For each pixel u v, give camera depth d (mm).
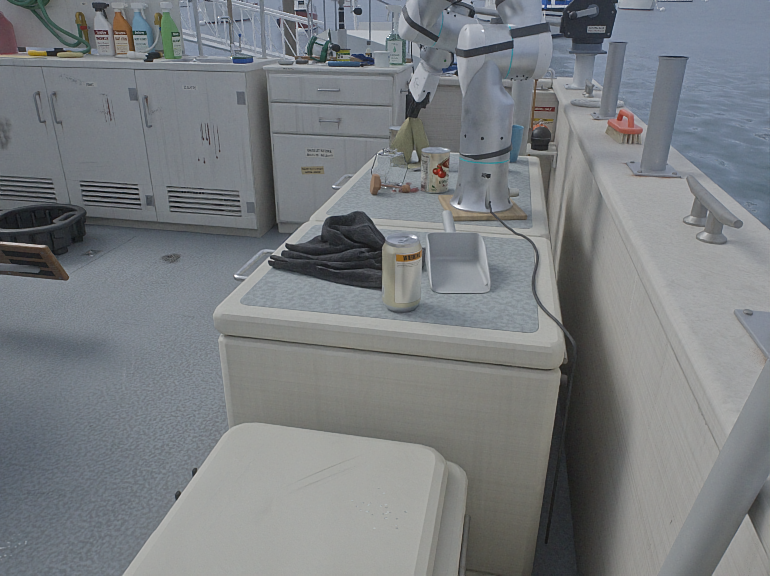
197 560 745
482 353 946
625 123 1607
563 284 2041
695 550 440
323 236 1224
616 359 1083
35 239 2826
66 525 1390
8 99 3127
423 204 1596
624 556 902
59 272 2161
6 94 3118
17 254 2121
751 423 397
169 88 2933
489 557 1114
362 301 1053
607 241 1279
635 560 839
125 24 3265
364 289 1099
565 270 2018
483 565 1125
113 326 2274
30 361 2041
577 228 1800
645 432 847
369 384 1012
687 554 446
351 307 1031
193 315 2362
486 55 1350
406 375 990
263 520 804
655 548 752
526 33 1353
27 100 3108
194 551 757
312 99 2904
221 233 3232
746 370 558
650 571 765
